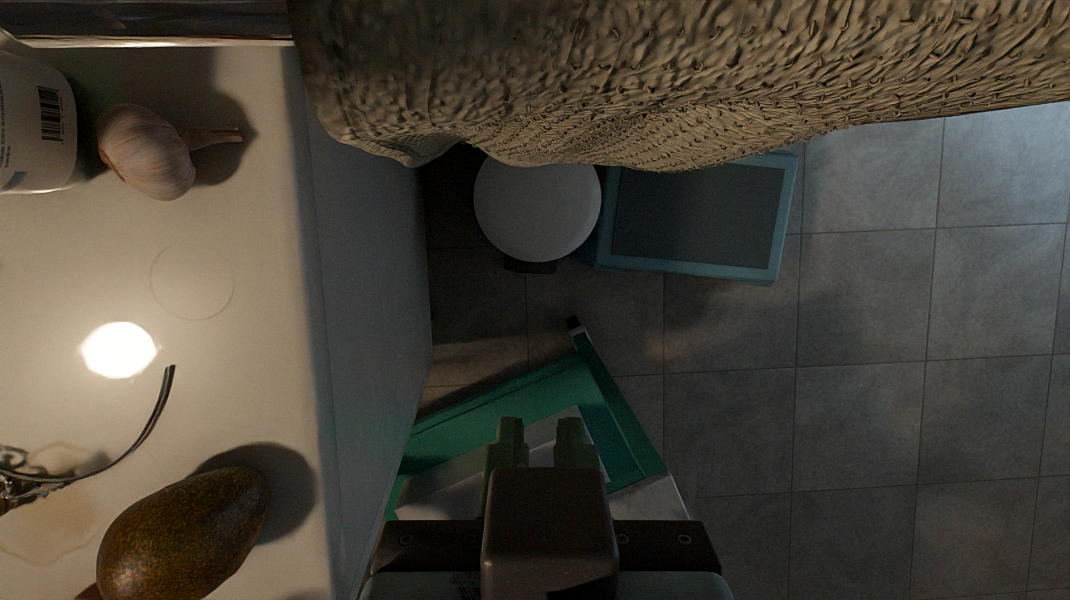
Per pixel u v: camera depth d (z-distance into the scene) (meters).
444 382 1.288
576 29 0.102
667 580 0.155
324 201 0.456
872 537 1.422
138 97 0.367
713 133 0.184
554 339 1.291
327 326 0.449
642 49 0.107
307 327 0.398
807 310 1.321
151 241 0.381
